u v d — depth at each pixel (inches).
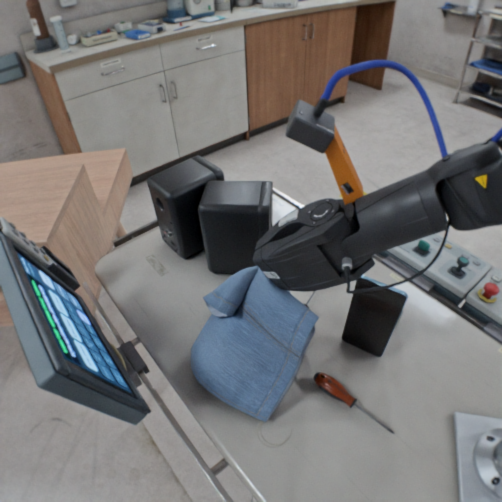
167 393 56.08
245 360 20.47
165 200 27.14
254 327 19.40
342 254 15.32
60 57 71.41
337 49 114.91
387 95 138.52
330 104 131.63
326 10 102.92
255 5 102.59
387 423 20.89
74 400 15.64
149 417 53.41
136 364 25.07
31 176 34.77
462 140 110.59
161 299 28.54
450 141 110.16
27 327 15.76
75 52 73.34
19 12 74.93
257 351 19.94
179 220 28.26
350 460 19.57
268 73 103.35
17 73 81.54
